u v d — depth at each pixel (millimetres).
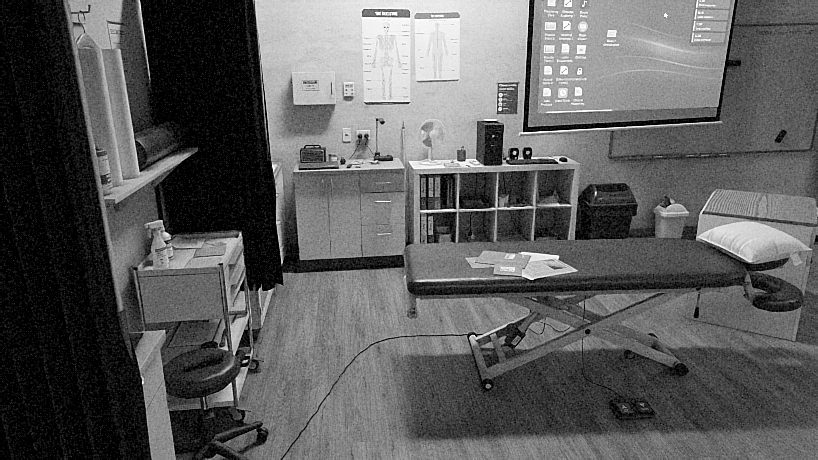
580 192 5556
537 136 5345
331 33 4873
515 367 3235
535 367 3395
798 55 5409
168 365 2463
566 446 2712
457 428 2847
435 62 5041
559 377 3288
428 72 5058
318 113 5047
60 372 1015
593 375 3307
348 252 4913
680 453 2664
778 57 5391
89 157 1014
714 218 3757
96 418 1050
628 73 4955
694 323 3936
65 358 1036
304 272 4937
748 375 3302
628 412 2906
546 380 3259
